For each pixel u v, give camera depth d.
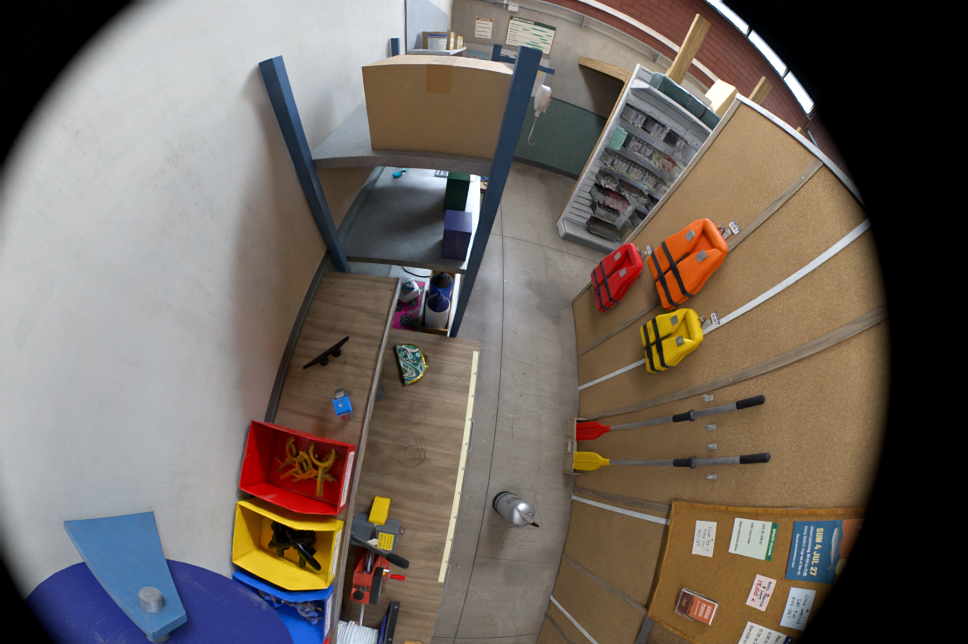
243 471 0.419
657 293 1.064
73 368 0.097
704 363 0.713
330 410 0.585
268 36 0.140
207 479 0.332
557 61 1.409
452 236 0.673
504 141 0.323
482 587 1.382
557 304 2.197
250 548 0.411
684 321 0.815
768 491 0.257
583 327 1.953
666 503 0.754
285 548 0.419
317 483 0.485
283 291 0.538
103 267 0.119
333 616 0.400
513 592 1.354
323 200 0.531
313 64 0.282
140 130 0.085
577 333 2.050
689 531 0.544
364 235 0.806
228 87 0.160
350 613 0.659
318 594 0.381
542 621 1.228
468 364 1.023
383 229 0.817
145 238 0.166
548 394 1.901
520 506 1.266
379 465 0.883
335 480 0.513
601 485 1.320
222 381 0.378
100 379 0.135
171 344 0.252
